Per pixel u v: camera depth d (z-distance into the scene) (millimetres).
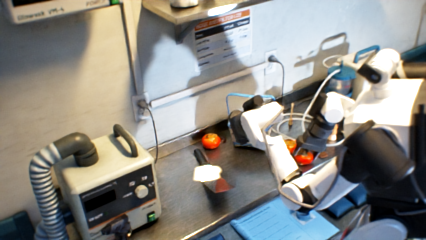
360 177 1003
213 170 1636
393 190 1153
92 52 1381
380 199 1240
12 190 1429
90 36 1353
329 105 1482
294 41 1940
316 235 2142
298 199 1132
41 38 1265
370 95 1155
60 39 1300
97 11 1331
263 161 1700
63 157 1195
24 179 1438
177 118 1725
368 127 957
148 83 1565
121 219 1236
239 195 1533
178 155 1751
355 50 2259
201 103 1767
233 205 1490
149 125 1655
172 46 1556
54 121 1409
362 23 2189
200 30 1597
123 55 1453
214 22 1620
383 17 2278
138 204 1333
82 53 1362
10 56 1236
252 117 1233
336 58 2190
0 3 1058
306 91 2129
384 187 951
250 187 1568
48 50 1294
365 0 2119
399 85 1170
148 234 1386
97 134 1531
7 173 1391
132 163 1265
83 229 1261
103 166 1254
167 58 1566
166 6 1340
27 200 1480
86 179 1204
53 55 1309
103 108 1498
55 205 1229
